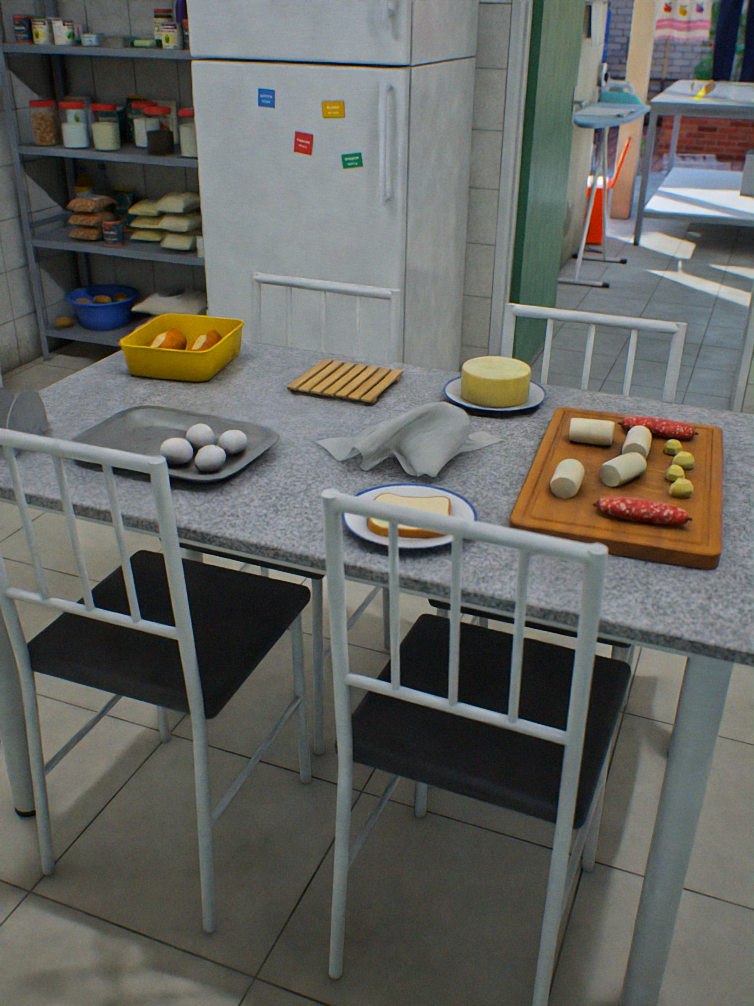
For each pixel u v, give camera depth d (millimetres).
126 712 2153
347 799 1420
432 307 3361
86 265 4301
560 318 1854
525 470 1524
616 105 5559
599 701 1480
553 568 1263
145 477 1483
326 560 1207
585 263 5867
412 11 2716
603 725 1432
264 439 1584
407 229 2994
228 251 3185
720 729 2131
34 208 4032
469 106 3336
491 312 3728
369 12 2698
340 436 1632
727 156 9746
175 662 1552
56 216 4104
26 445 1293
